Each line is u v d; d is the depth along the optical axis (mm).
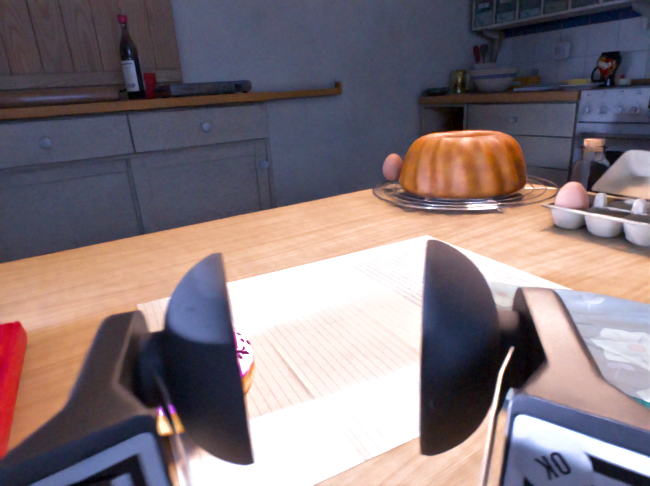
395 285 484
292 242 650
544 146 2030
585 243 566
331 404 307
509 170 741
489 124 2254
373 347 371
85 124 1412
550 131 1990
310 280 513
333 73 2291
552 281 468
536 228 636
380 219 733
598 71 2181
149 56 1817
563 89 2132
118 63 1767
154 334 82
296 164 2312
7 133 1316
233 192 1755
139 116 1486
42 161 1378
